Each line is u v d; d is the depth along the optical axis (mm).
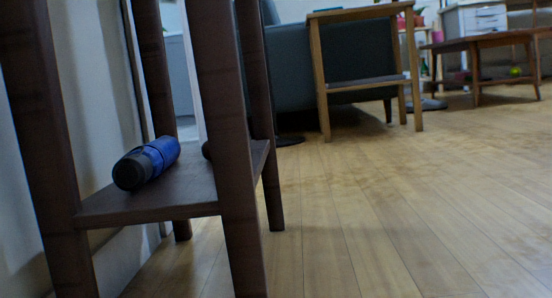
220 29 472
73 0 762
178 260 911
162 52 970
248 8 929
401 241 854
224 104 486
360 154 1756
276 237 969
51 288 599
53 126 507
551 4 4254
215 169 499
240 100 488
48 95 503
